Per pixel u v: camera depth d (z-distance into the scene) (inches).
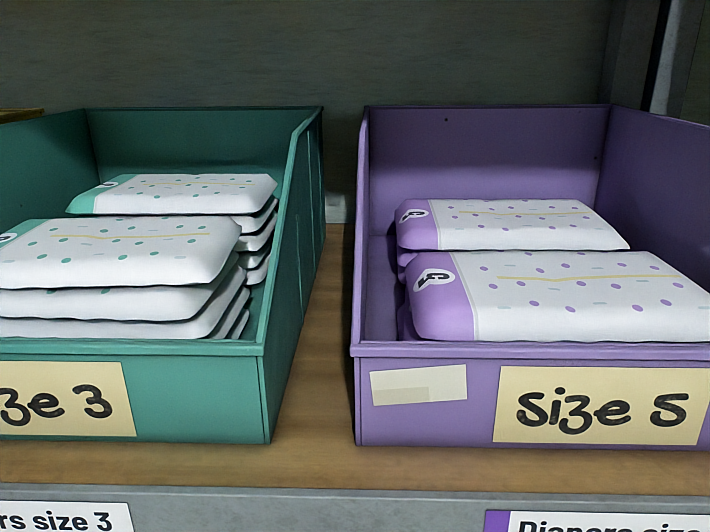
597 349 10.10
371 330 15.83
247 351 10.35
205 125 22.30
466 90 24.47
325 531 10.40
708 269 15.15
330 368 14.24
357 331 10.58
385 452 11.26
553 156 22.30
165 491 10.22
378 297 17.92
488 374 10.59
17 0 23.64
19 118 21.04
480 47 23.73
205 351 10.38
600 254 15.46
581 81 24.14
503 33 23.47
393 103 24.81
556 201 20.72
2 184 17.32
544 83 24.23
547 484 10.39
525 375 10.55
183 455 11.24
